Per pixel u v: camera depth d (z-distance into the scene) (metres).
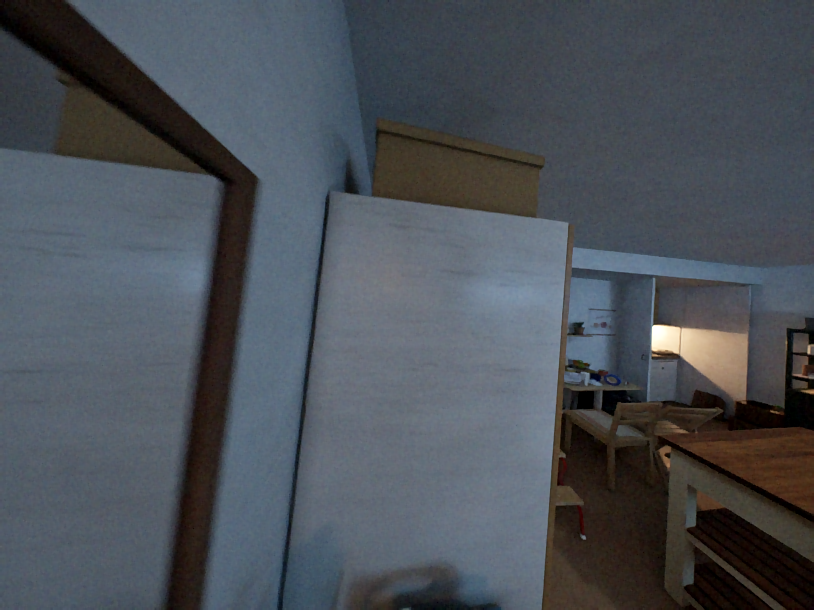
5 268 0.073
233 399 0.214
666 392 2.966
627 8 0.403
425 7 0.416
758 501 0.762
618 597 0.934
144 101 0.100
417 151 0.473
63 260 0.086
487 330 0.471
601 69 0.508
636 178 0.920
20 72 0.072
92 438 0.100
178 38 0.130
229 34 0.165
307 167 0.328
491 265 0.476
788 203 1.053
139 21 0.111
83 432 0.097
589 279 2.775
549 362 0.495
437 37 0.463
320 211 0.405
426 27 0.447
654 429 1.683
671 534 0.967
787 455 0.922
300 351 0.378
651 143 0.723
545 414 0.490
